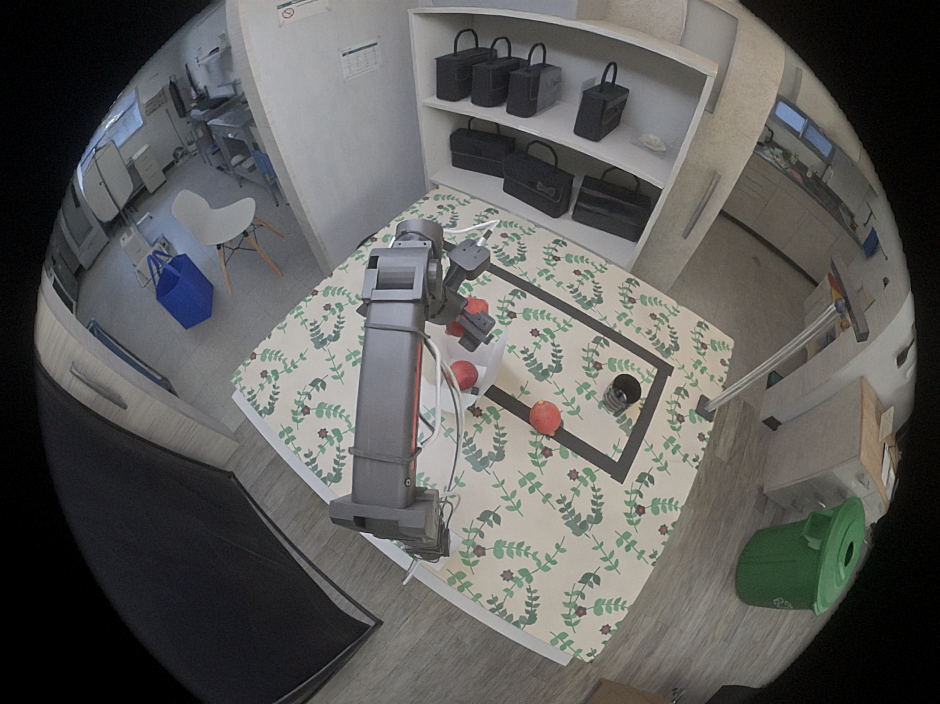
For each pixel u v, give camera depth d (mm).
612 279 986
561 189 1064
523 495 702
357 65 1010
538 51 886
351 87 1072
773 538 1099
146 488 701
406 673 1086
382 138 1406
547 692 1031
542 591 602
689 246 1222
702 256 2274
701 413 770
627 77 800
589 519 673
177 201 1446
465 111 954
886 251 998
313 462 727
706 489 1478
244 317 1976
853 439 807
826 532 709
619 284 977
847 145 994
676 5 484
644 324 910
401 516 258
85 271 2483
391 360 296
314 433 760
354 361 851
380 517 257
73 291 2071
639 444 750
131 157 2534
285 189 1233
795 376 1421
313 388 814
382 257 317
